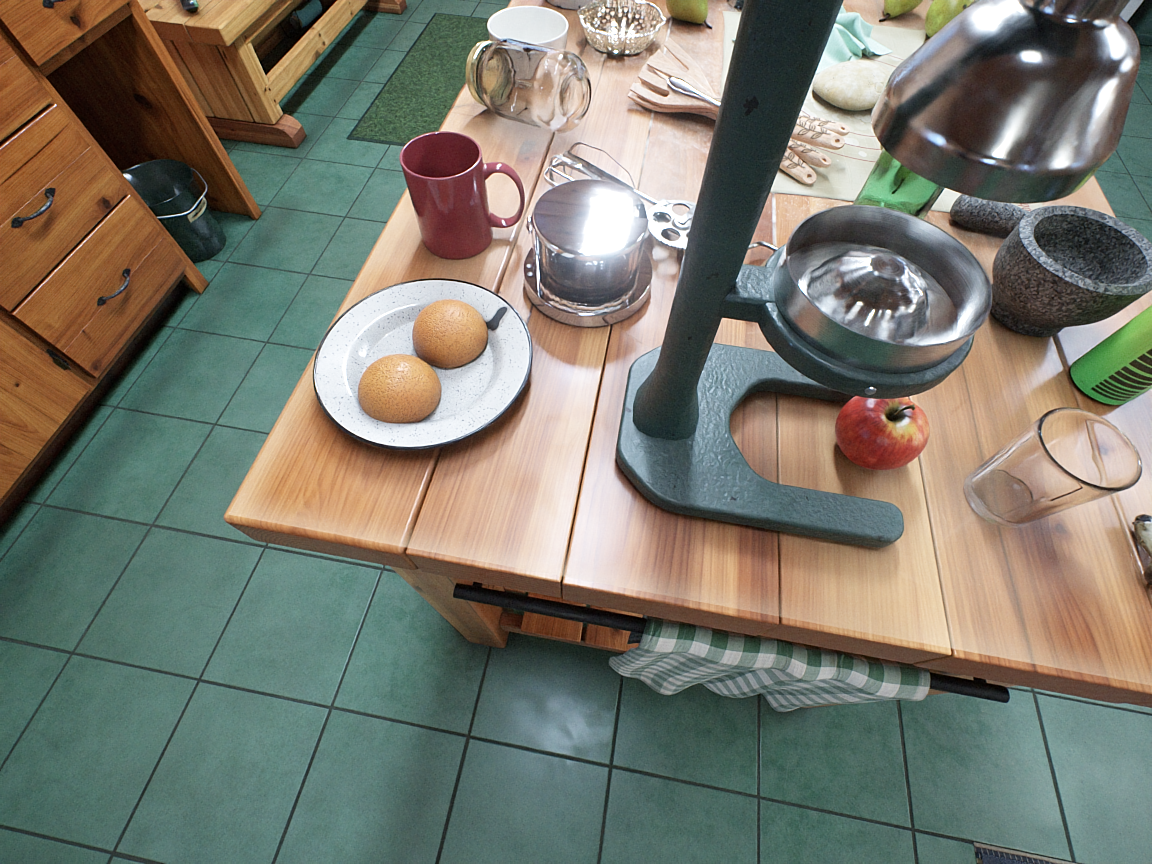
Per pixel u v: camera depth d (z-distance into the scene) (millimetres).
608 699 1166
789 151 658
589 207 500
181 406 1528
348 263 1841
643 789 1083
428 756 1104
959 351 295
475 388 486
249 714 1136
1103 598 405
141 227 1486
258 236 1901
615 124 720
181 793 1062
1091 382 491
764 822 1059
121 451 1450
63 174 1270
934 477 454
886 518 408
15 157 1170
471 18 2784
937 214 635
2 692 1146
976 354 526
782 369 480
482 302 521
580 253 468
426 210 526
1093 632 391
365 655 1200
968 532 429
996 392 502
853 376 286
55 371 1325
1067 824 1069
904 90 213
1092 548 425
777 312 307
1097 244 519
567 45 828
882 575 410
